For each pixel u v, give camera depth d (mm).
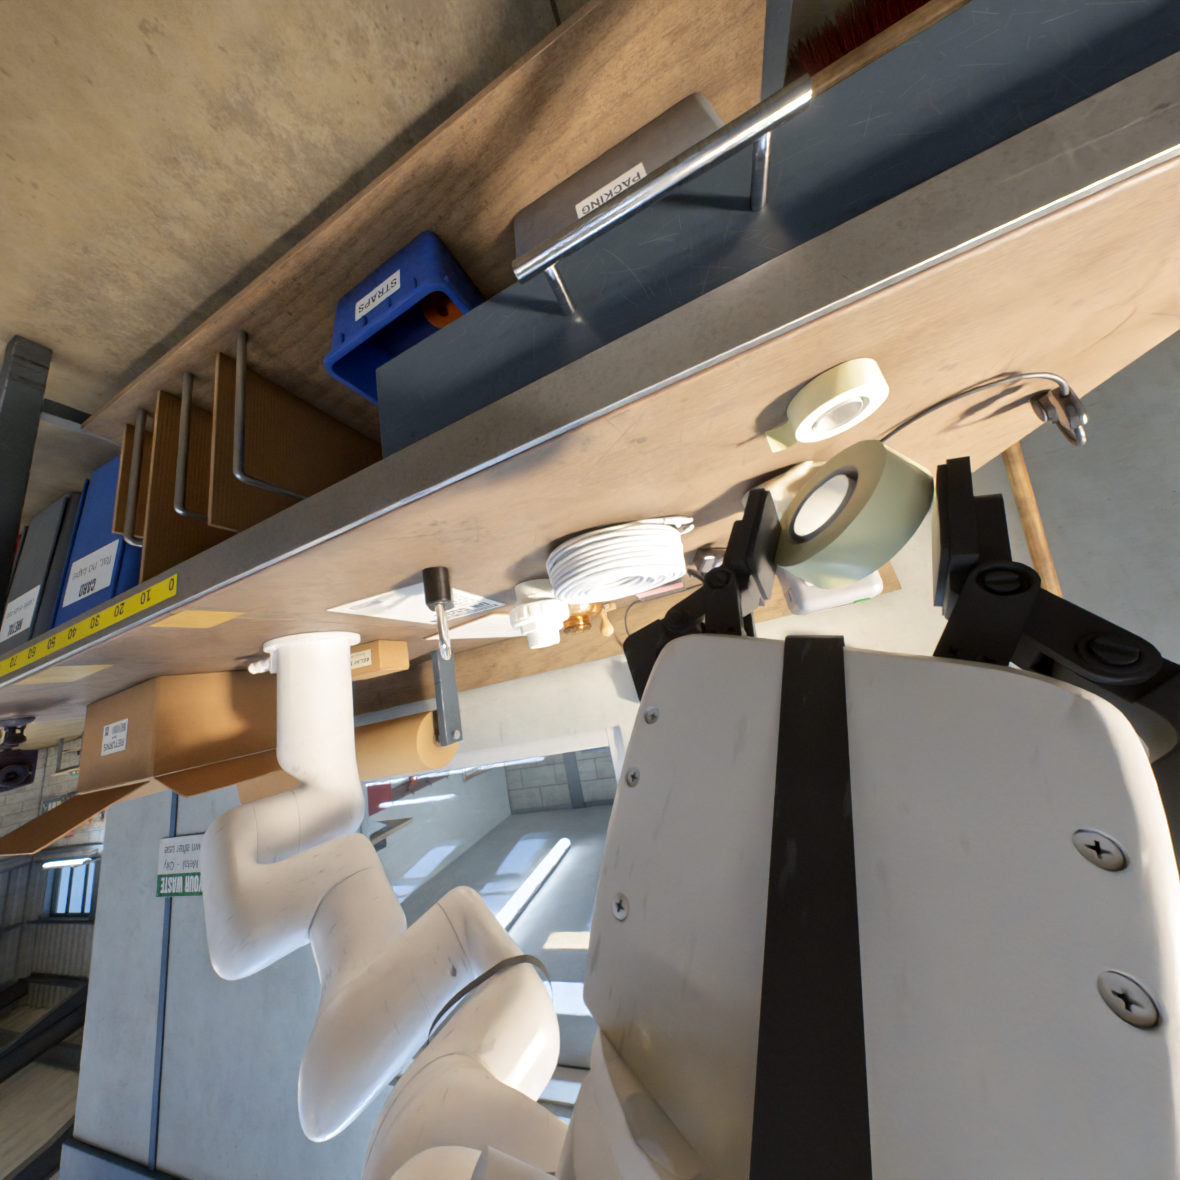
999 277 184
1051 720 66
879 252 176
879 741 76
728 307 199
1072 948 52
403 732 916
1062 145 157
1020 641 87
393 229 650
